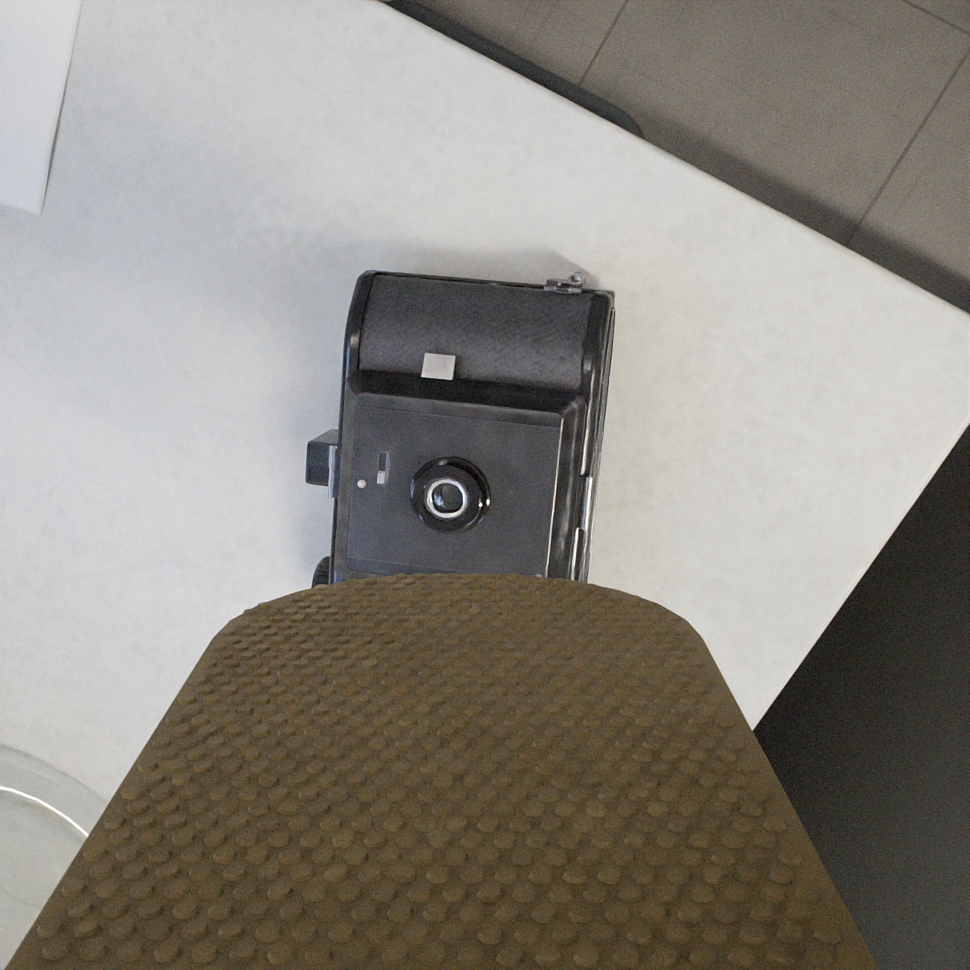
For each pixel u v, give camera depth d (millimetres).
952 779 732
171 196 446
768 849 151
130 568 477
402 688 205
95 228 454
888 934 694
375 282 403
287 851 151
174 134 441
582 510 388
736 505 423
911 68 1204
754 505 421
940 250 1230
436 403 382
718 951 130
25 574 488
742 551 425
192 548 470
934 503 1072
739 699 435
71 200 454
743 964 127
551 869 148
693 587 431
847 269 401
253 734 188
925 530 1053
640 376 422
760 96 1239
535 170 416
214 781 171
